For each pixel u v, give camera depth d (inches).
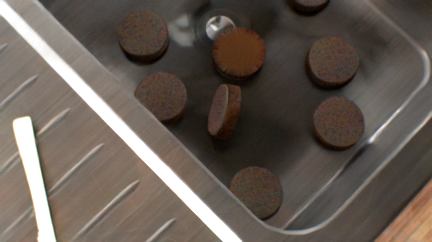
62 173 20.71
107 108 20.96
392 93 32.28
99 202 20.43
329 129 31.02
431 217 54.19
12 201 20.54
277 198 30.27
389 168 20.09
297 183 31.31
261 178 30.54
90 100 21.21
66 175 20.58
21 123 20.92
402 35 33.06
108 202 20.42
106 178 20.62
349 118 31.11
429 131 20.34
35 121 21.19
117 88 21.10
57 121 21.06
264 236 19.71
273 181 30.49
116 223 20.24
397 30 33.14
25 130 20.85
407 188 19.84
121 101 20.99
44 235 19.96
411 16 31.57
